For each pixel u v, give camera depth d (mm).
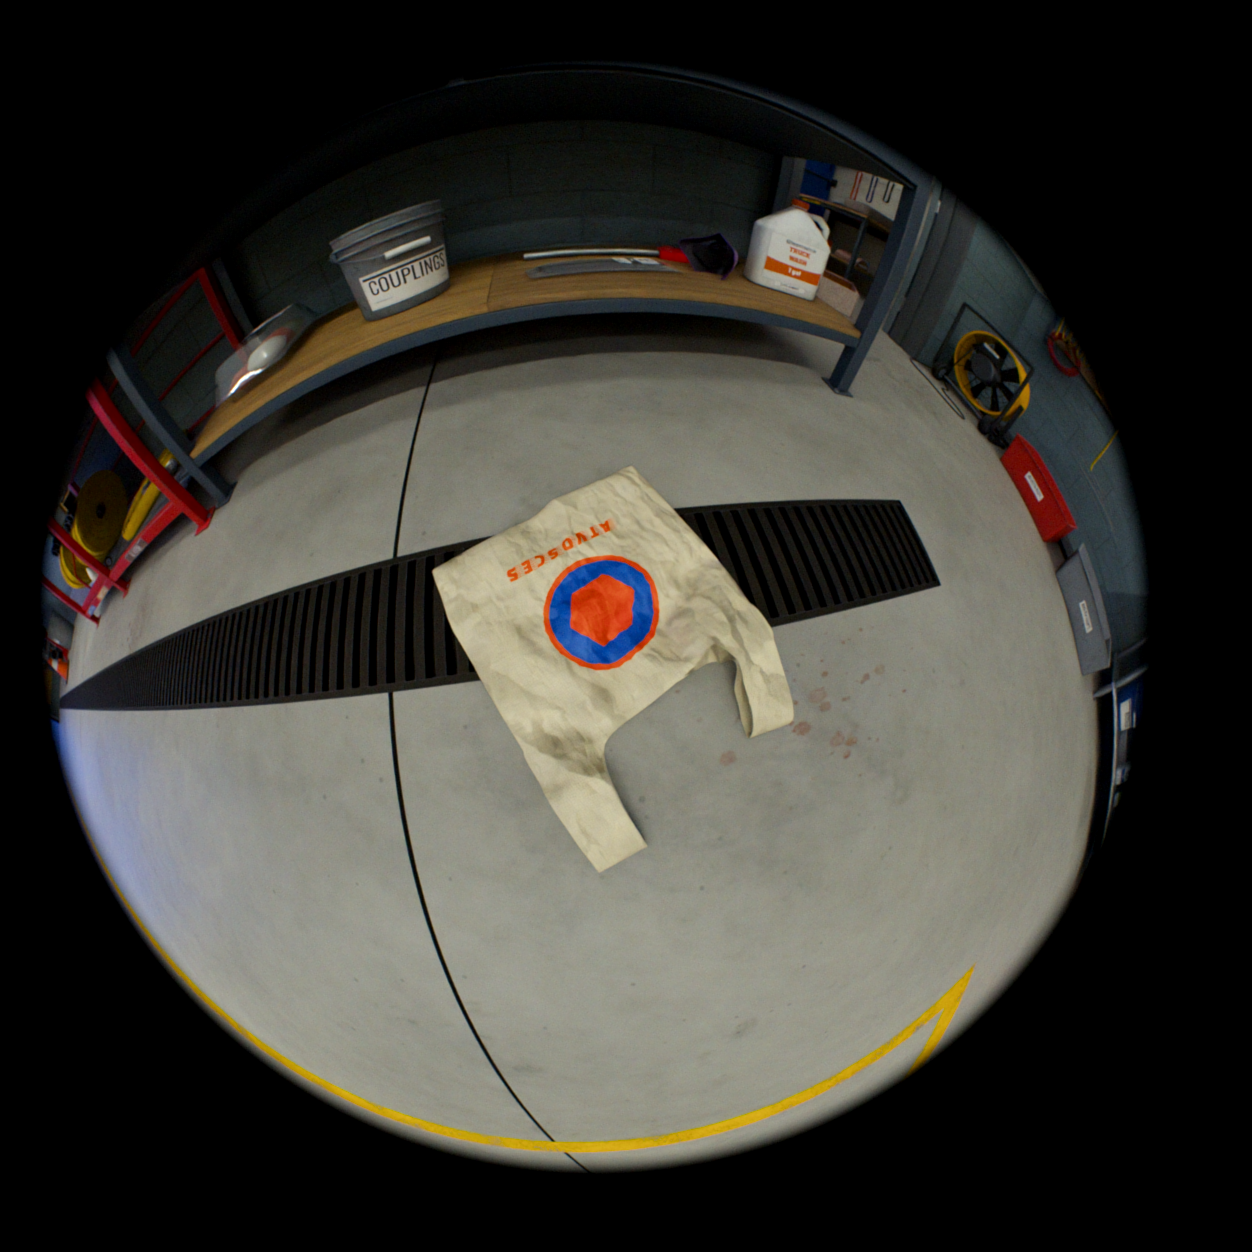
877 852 312
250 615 442
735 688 396
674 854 338
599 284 458
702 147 279
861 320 460
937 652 416
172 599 458
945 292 480
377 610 465
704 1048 203
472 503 505
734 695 404
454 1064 173
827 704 396
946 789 330
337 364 430
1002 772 316
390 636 443
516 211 512
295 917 260
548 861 336
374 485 529
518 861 335
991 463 677
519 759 379
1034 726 334
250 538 505
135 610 449
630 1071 187
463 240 568
